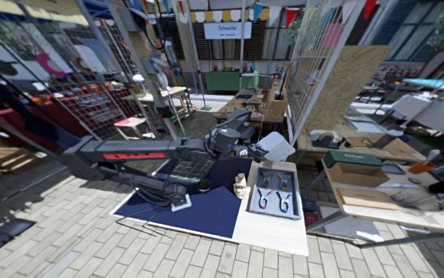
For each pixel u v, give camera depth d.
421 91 4.538
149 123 2.006
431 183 0.659
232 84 4.194
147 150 0.311
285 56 4.584
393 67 4.185
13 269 0.922
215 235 0.507
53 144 1.787
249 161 0.864
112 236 1.091
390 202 0.550
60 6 1.535
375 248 1.027
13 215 1.232
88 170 0.309
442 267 0.939
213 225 0.537
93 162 0.312
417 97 2.059
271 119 1.327
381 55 0.734
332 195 1.418
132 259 0.969
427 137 2.045
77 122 1.982
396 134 0.796
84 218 1.211
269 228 0.529
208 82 4.285
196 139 0.358
